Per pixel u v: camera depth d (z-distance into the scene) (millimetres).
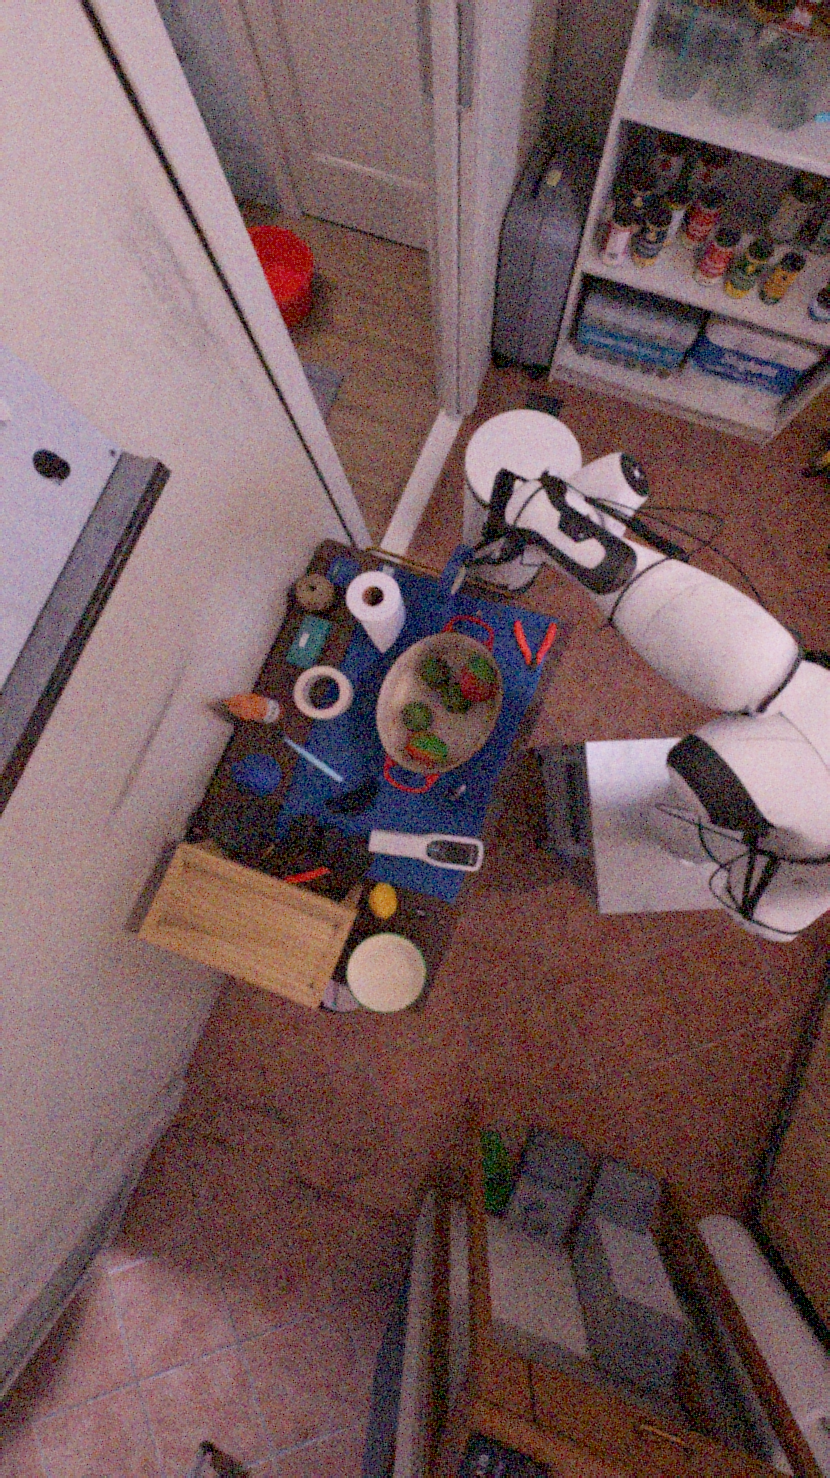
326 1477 1482
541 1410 865
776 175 1348
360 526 1215
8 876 592
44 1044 802
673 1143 1566
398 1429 1078
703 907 969
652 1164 1560
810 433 1827
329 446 909
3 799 474
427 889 934
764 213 1431
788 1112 1555
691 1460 873
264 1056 1620
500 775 957
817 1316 1415
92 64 366
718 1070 1587
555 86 1348
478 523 1343
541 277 1462
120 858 803
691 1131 1568
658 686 1732
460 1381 1115
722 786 417
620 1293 1253
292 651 968
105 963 887
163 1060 1399
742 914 607
